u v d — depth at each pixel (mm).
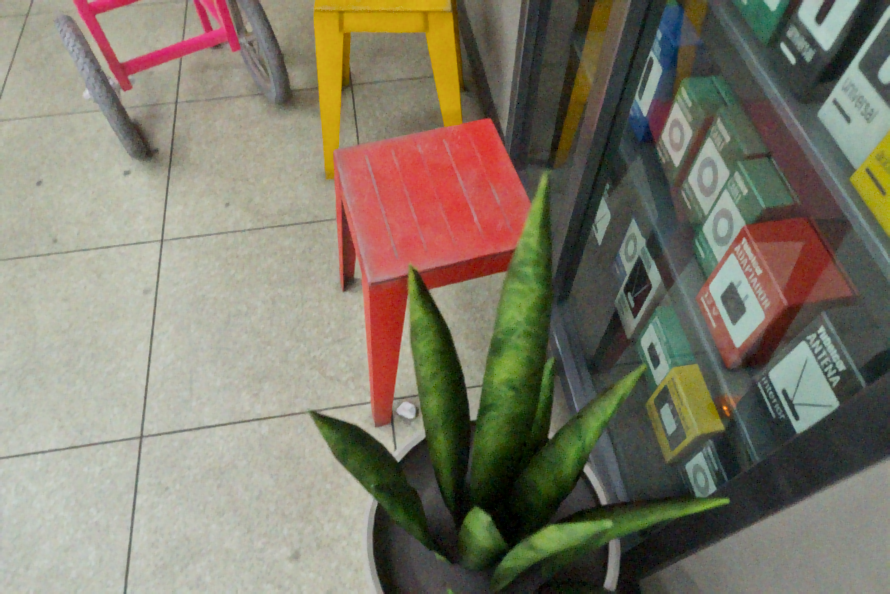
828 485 493
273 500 1152
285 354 1315
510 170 995
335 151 1015
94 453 1197
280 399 1260
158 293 1395
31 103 1729
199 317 1362
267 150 1638
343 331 1346
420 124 1695
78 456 1194
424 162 1002
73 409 1245
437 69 1335
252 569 1088
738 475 625
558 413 1248
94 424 1229
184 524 1128
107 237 1479
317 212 1525
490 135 1037
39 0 1991
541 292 388
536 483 709
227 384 1277
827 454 485
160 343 1327
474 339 1338
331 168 1554
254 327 1350
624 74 815
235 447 1206
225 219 1511
